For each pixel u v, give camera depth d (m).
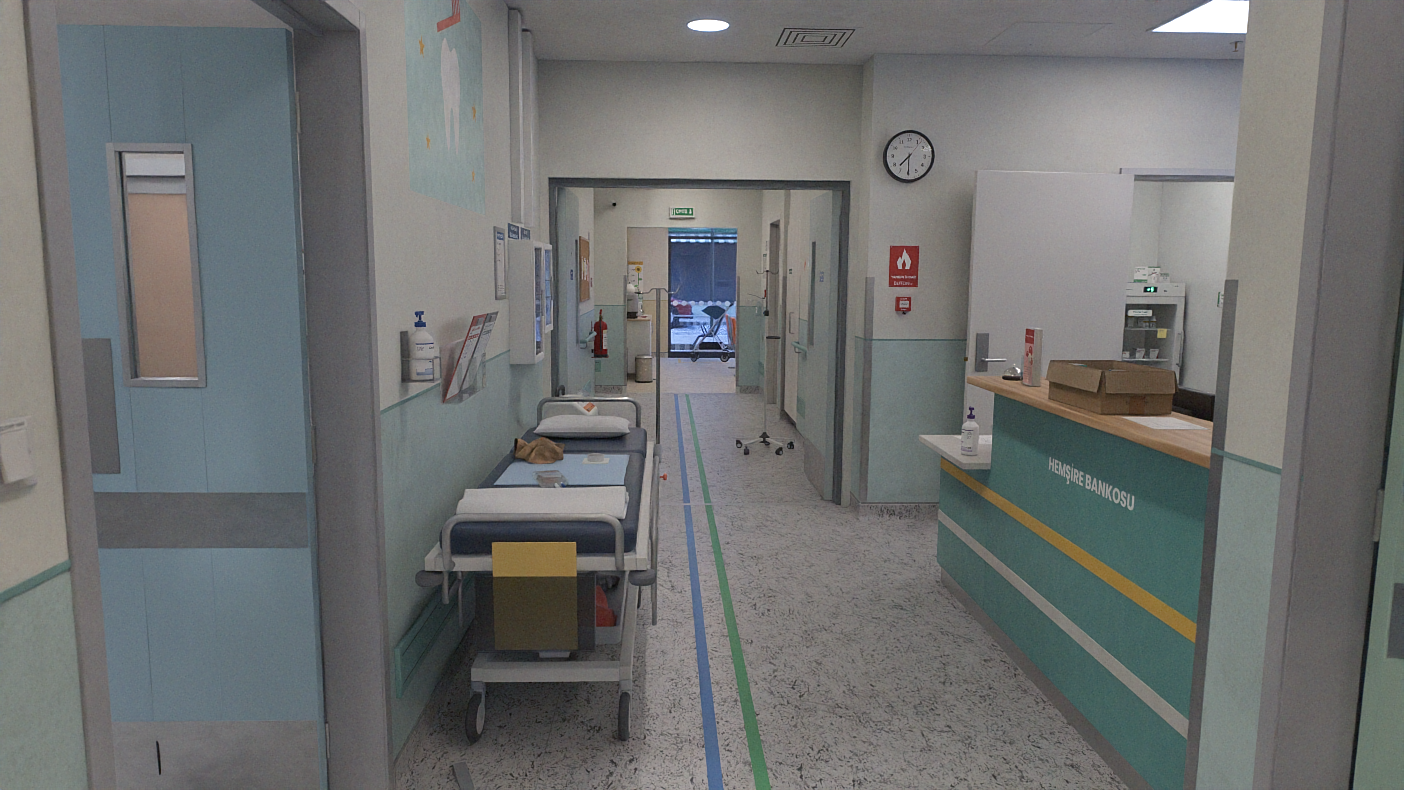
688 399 11.306
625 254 11.597
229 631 2.461
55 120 1.161
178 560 2.431
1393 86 1.684
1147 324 7.922
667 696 3.324
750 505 6.103
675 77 5.687
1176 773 2.446
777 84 5.714
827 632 3.934
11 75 1.094
